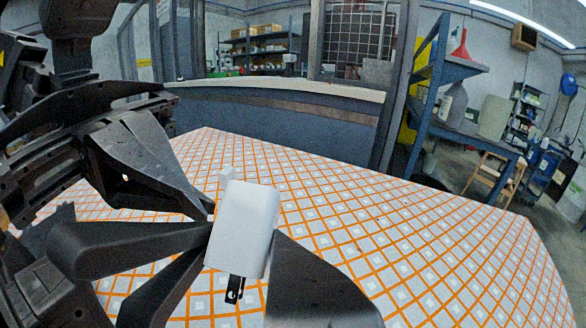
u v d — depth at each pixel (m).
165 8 1.185
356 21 0.748
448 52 0.793
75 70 0.054
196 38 1.204
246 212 0.076
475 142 0.709
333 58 0.900
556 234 0.861
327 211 0.417
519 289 0.169
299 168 0.588
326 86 0.722
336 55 0.868
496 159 2.833
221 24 4.310
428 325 0.176
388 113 0.777
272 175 0.542
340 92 0.704
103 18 0.052
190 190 0.083
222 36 4.534
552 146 1.746
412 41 0.618
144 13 2.402
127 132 0.068
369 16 0.706
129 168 0.062
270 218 0.078
